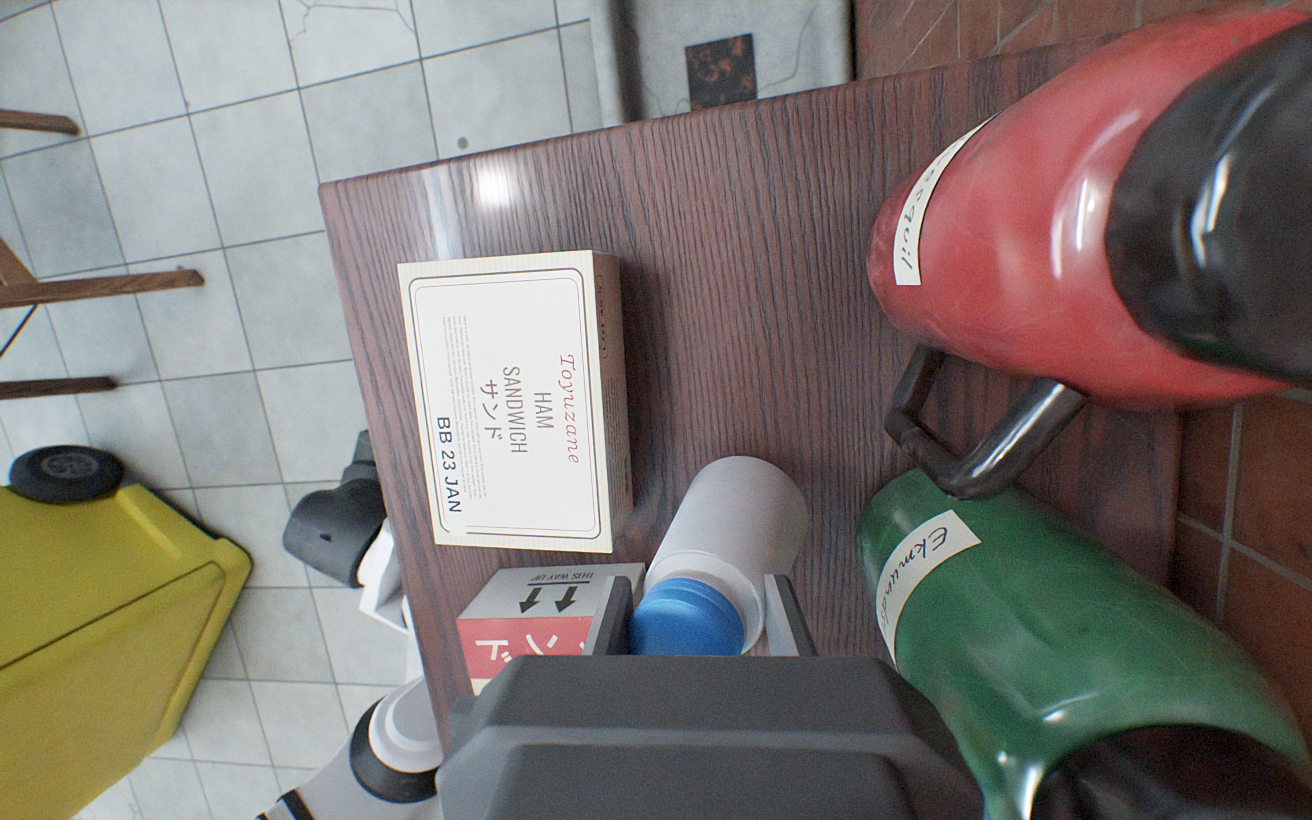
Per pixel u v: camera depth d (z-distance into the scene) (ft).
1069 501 0.901
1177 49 0.356
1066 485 0.896
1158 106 0.352
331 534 3.079
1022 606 0.536
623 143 0.917
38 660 3.308
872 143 0.846
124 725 4.434
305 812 1.794
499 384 0.856
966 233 0.472
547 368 0.835
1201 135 0.297
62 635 3.487
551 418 0.851
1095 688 0.455
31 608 3.549
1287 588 0.707
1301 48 0.270
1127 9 0.902
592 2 2.891
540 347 0.830
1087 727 0.449
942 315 0.583
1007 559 0.608
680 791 0.330
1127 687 0.448
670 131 0.899
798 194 0.882
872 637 1.017
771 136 0.871
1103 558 0.592
